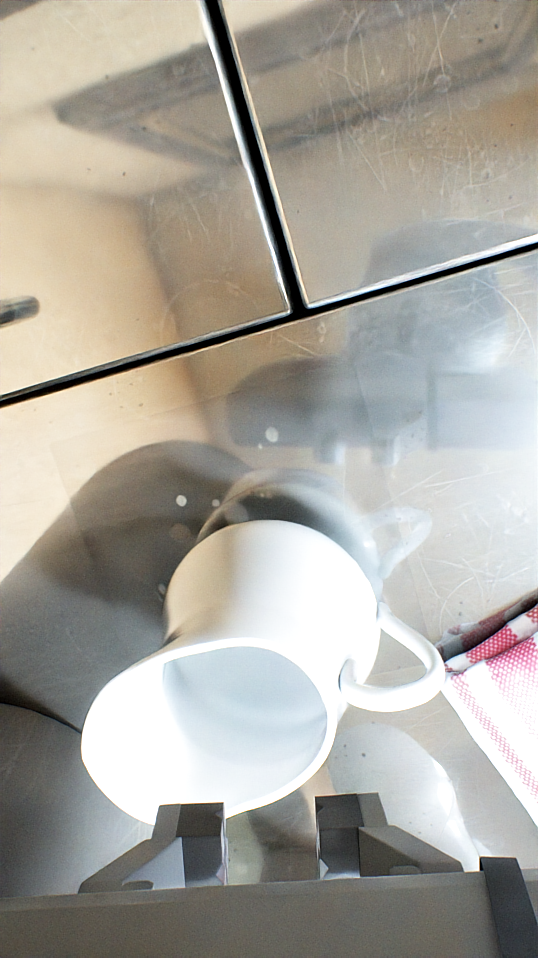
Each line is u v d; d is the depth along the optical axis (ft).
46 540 1.224
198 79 1.017
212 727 1.066
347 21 0.975
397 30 0.970
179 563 1.112
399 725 1.219
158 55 1.016
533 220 1.003
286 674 1.197
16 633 1.274
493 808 1.232
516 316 1.041
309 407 1.112
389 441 1.108
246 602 0.934
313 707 1.155
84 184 1.071
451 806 1.242
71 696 1.290
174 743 0.966
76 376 1.146
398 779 1.243
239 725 1.114
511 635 1.126
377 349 1.078
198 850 0.591
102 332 1.120
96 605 1.240
